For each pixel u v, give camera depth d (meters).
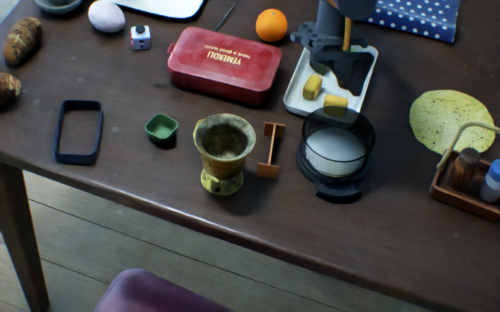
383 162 1.436
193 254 2.176
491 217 1.360
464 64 1.604
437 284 1.288
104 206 2.253
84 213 2.235
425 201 1.388
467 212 1.379
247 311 2.081
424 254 1.322
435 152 1.457
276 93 1.521
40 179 2.296
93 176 1.379
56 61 1.540
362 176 1.395
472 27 1.675
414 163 1.438
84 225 2.210
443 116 1.512
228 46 1.513
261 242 1.321
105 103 1.481
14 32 1.510
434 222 1.362
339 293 2.129
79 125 1.446
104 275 2.119
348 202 1.378
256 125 1.470
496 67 1.605
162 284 1.579
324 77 1.550
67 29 1.596
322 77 1.550
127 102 1.486
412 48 1.621
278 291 2.123
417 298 1.279
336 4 1.182
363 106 1.515
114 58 1.553
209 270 2.149
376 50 1.578
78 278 2.108
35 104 1.470
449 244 1.336
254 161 1.420
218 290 2.114
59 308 2.050
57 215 2.225
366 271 1.296
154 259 2.159
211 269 2.151
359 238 1.334
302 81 1.540
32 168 1.400
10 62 1.510
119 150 1.416
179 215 1.345
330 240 1.328
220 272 2.147
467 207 1.368
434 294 1.276
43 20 1.609
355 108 1.505
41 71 1.522
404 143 1.466
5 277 2.093
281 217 1.351
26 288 1.934
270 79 1.474
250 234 1.327
